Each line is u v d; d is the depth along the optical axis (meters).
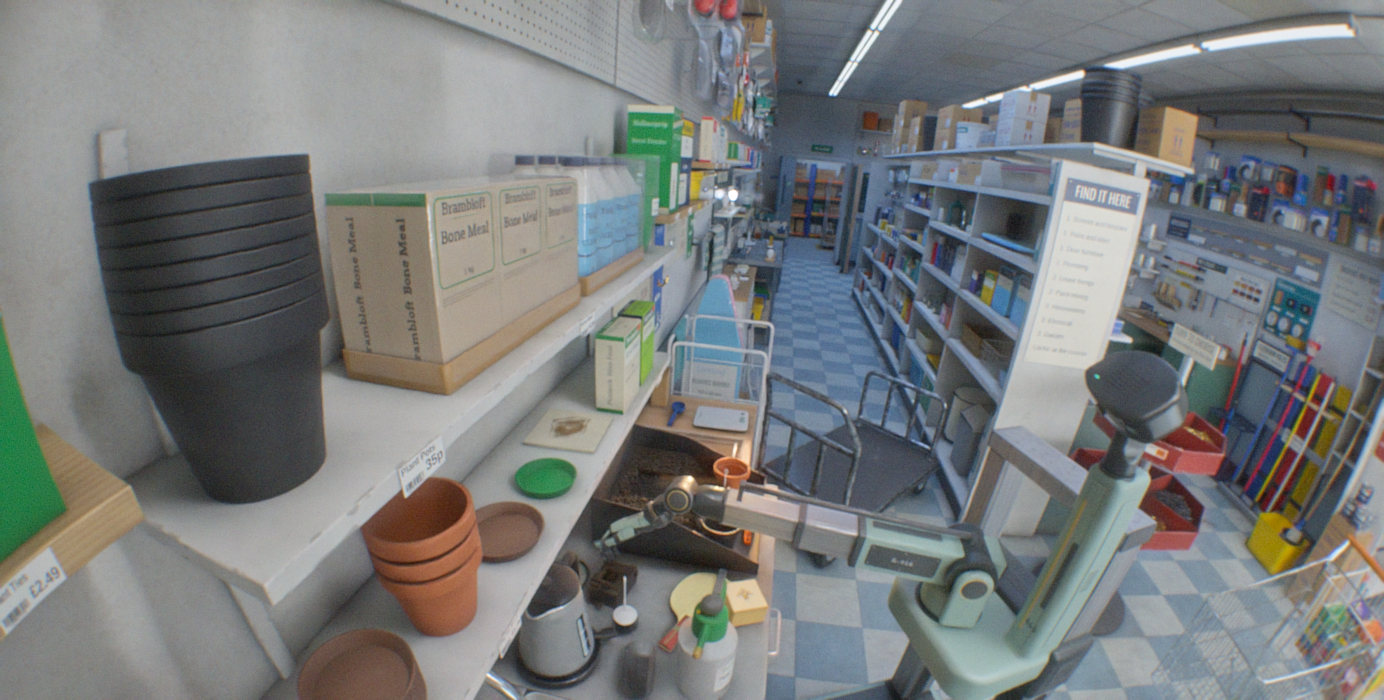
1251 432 2.913
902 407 4.204
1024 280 2.393
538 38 0.873
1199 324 3.804
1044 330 2.240
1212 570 2.241
